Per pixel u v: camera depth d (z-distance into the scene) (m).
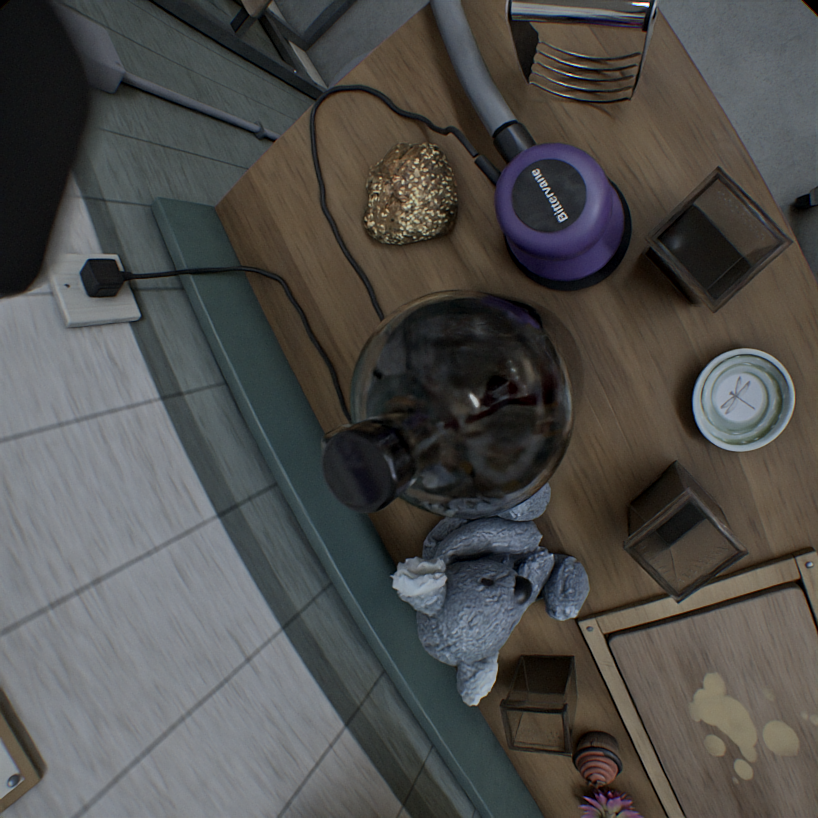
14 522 0.272
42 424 0.315
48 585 0.274
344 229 0.502
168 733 0.293
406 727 0.494
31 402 0.314
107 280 0.380
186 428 0.438
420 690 0.510
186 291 0.499
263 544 0.458
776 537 0.374
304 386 0.578
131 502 0.358
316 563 0.506
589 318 0.413
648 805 0.503
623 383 0.413
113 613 0.304
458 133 0.313
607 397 0.423
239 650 0.379
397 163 0.418
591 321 0.413
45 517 0.291
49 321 0.350
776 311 0.335
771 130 0.866
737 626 0.393
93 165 0.450
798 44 0.800
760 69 0.844
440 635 0.348
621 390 0.415
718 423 0.372
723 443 0.363
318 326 0.548
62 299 0.357
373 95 0.445
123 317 0.410
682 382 0.388
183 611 0.354
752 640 0.388
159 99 0.599
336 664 0.461
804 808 0.397
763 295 0.337
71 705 0.252
